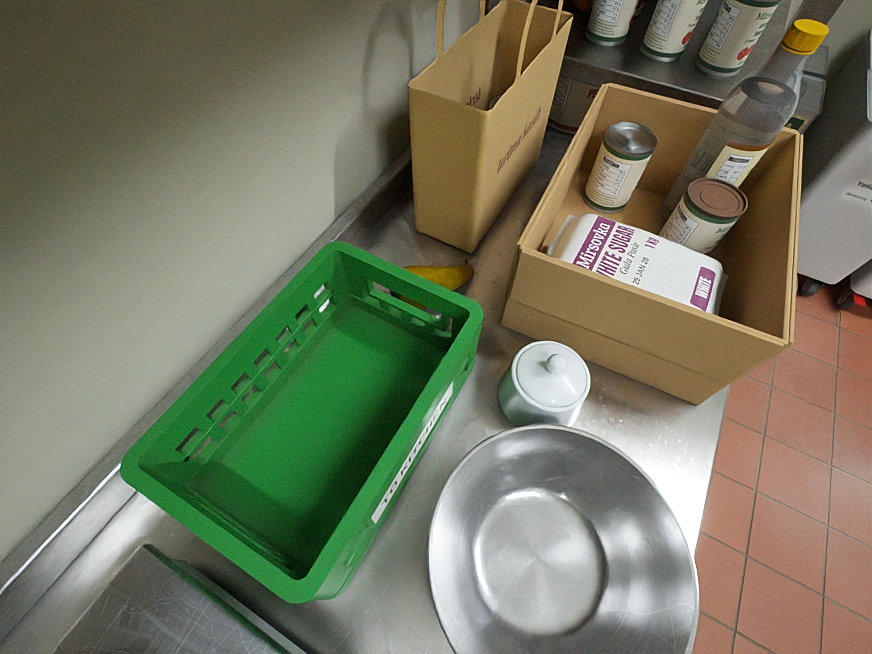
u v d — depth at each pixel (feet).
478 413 1.626
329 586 1.065
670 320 1.352
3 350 1.038
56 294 1.090
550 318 1.645
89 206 1.070
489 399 1.657
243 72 1.289
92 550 1.361
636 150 1.919
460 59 1.798
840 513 4.096
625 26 2.380
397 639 1.249
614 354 1.639
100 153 1.042
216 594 1.185
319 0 1.422
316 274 1.507
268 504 1.405
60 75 0.911
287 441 1.518
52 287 1.075
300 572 1.240
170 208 1.267
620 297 1.373
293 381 1.643
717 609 3.666
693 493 1.481
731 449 4.414
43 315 1.084
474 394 1.667
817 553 3.909
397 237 2.110
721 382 1.489
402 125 2.226
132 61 1.018
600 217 1.770
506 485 1.437
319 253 1.527
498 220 2.184
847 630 3.600
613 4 2.284
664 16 2.216
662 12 2.216
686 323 1.332
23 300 1.030
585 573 1.338
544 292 1.522
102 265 1.162
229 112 1.304
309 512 1.394
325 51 1.541
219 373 1.273
